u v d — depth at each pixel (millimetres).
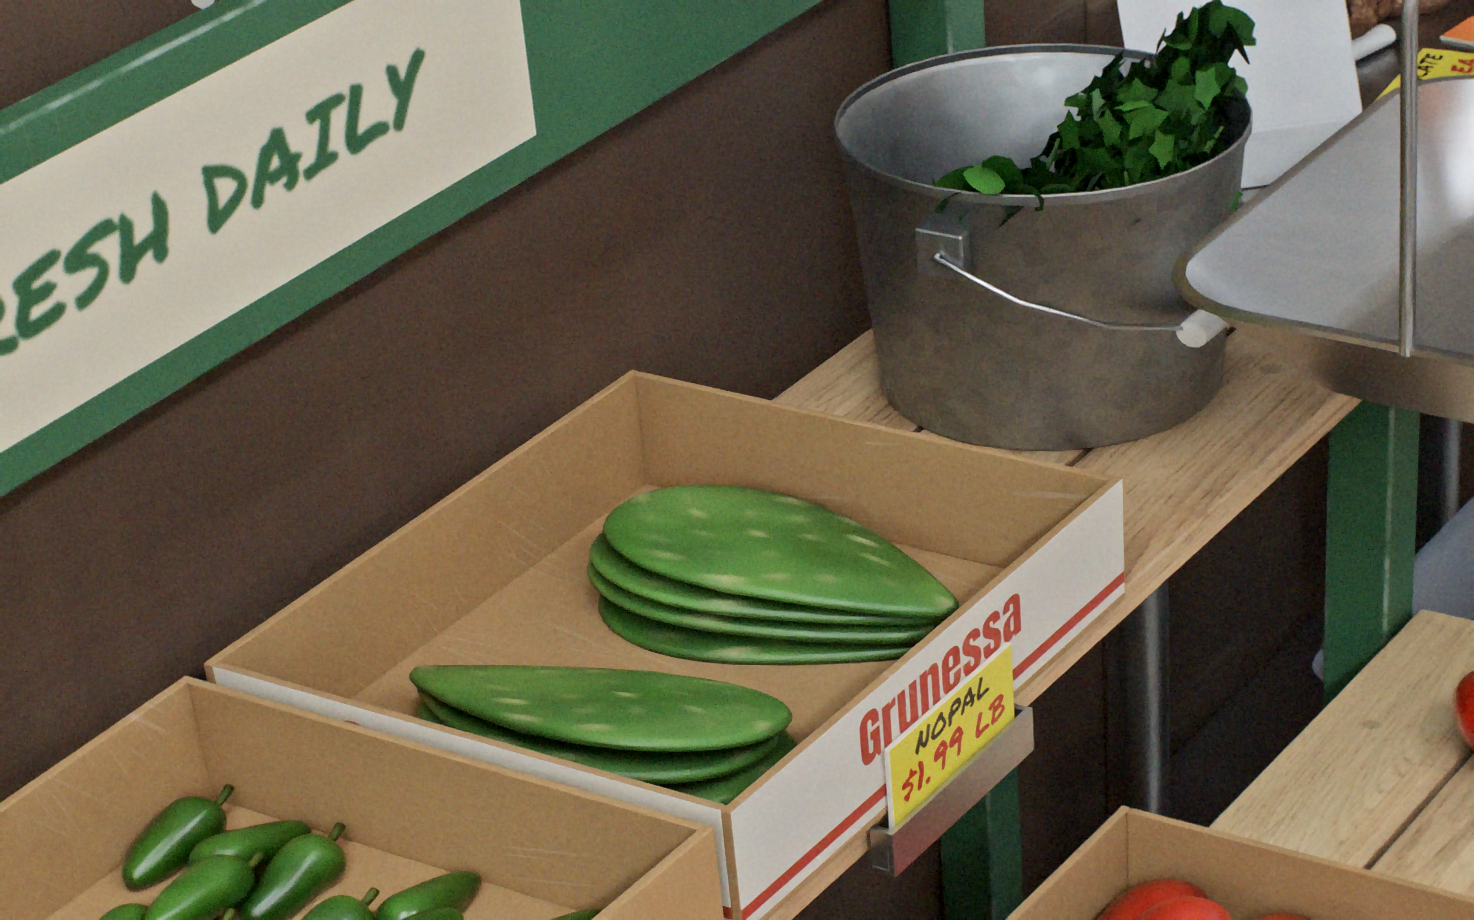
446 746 1672
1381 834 2061
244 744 1721
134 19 1633
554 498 1935
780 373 2199
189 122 1583
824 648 1836
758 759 1713
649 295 2054
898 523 1928
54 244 1533
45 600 1695
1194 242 1966
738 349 2151
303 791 1718
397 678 1847
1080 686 2691
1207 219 1965
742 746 1694
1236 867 1943
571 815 1627
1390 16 2570
